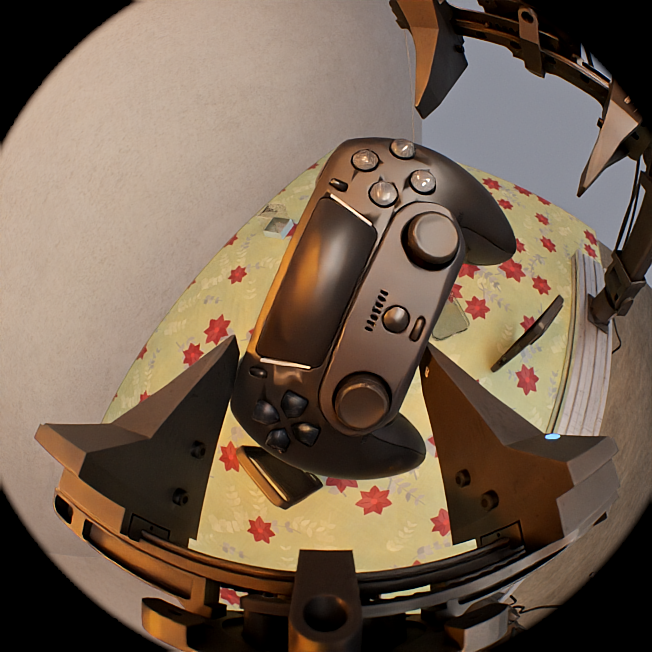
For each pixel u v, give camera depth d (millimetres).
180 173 575
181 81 387
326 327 89
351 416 81
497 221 94
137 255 576
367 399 80
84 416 516
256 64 522
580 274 365
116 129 331
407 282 85
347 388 81
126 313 607
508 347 380
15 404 238
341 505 317
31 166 157
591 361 284
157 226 596
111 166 382
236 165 726
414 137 1814
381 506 306
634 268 162
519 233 490
